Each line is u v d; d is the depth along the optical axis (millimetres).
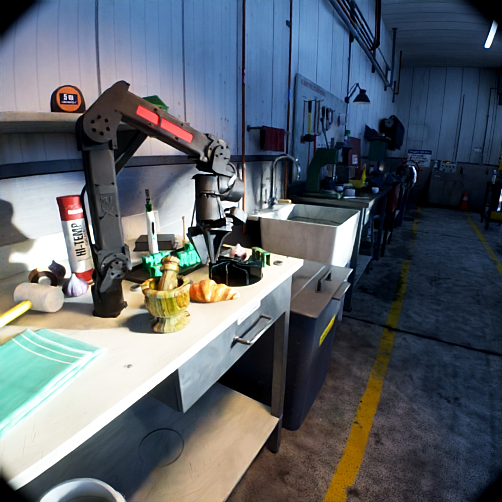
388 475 1084
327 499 1006
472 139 6815
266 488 1055
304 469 1130
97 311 578
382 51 4785
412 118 7404
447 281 2918
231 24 1376
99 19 831
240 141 1642
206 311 614
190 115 1276
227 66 1420
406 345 1923
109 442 983
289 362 1168
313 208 2112
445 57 6005
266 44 1678
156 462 924
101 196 516
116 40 903
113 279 557
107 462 907
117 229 550
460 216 6269
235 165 1643
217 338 598
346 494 1021
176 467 912
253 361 1277
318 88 2411
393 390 1541
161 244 978
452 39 4912
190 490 839
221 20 1310
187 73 1209
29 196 786
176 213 1317
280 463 1158
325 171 2943
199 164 676
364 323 2191
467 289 2733
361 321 2217
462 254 3748
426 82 6966
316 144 2590
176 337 526
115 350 485
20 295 574
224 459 948
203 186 649
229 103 1493
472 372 1636
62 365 419
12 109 694
